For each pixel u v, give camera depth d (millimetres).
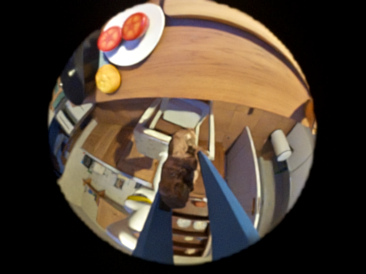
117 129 1584
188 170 57
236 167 1195
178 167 56
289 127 831
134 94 196
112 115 1541
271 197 964
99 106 1406
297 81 60
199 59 119
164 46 109
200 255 428
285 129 892
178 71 142
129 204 302
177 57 123
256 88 126
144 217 256
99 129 1638
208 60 117
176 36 94
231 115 1041
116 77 147
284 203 639
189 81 153
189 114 774
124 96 205
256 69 101
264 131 1069
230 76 127
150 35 85
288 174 961
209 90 158
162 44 107
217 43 92
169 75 150
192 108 777
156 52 119
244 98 149
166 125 1446
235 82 132
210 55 110
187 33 88
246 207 625
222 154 1275
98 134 1534
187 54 116
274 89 110
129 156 1203
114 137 1451
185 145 70
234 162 1309
